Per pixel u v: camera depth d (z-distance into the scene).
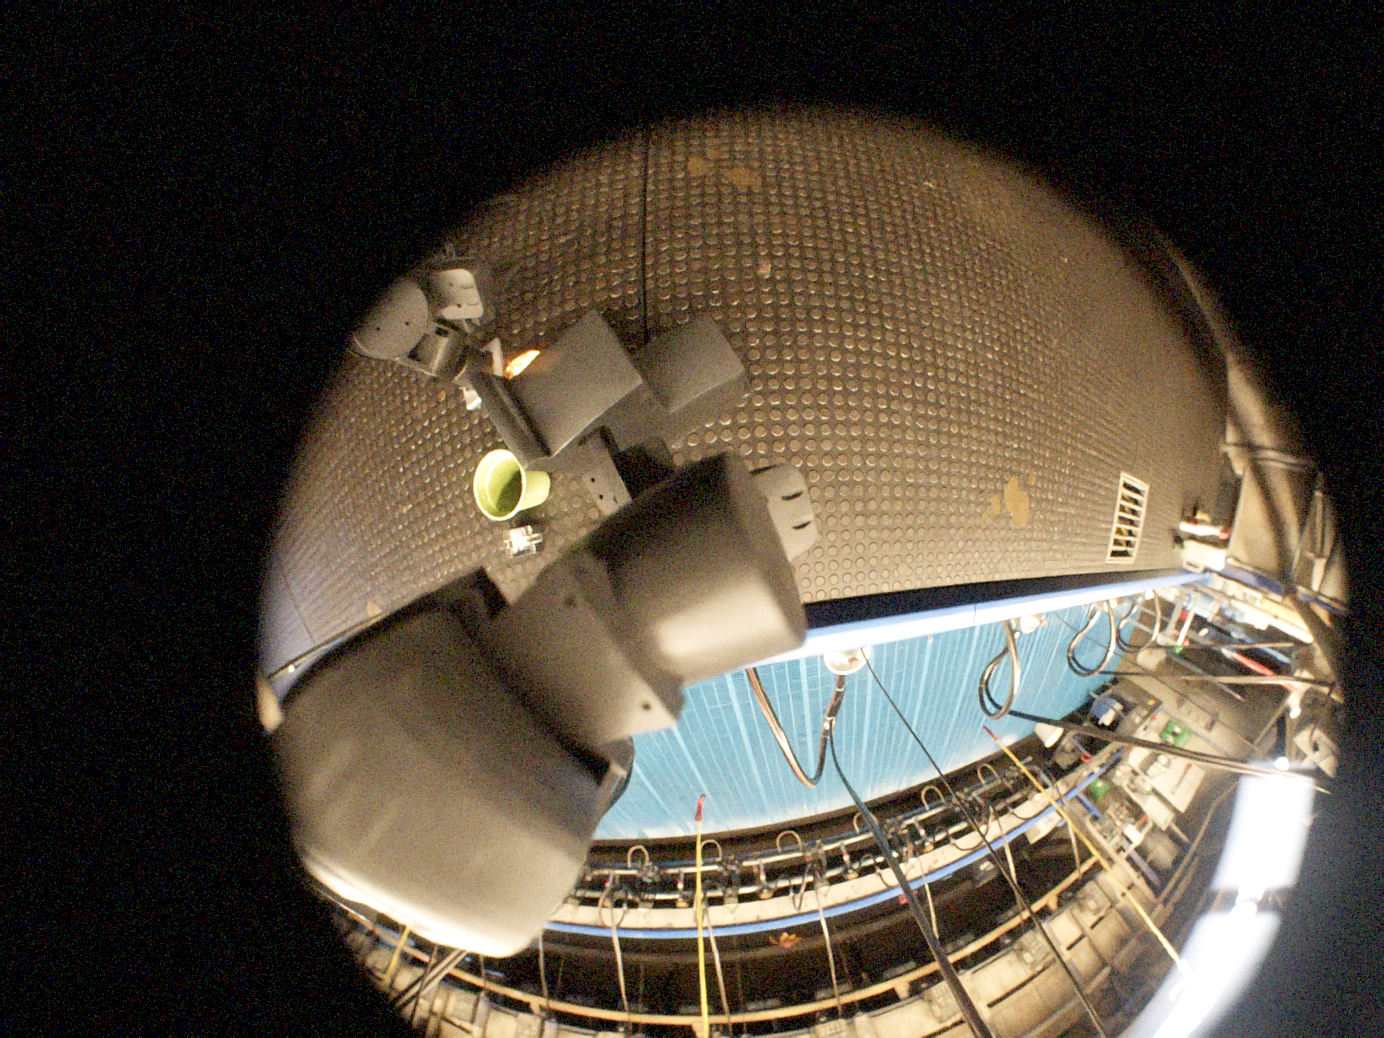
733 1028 1.408
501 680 0.051
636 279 0.187
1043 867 2.484
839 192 0.142
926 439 0.393
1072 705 2.872
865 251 0.214
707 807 2.036
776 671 1.562
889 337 0.300
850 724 1.889
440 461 0.210
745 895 2.004
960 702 2.080
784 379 0.316
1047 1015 0.618
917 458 0.407
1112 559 0.636
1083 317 0.264
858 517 0.438
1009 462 0.433
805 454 0.376
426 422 0.168
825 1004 1.096
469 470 0.241
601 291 0.182
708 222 0.156
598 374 0.133
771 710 0.612
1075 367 0.334
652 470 0.147
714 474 0.052
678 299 0.221
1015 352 0.320
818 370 0.316
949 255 0.215
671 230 0.152
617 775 0.074
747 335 0.272
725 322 0.256
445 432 0.193
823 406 0.345
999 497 0.466
